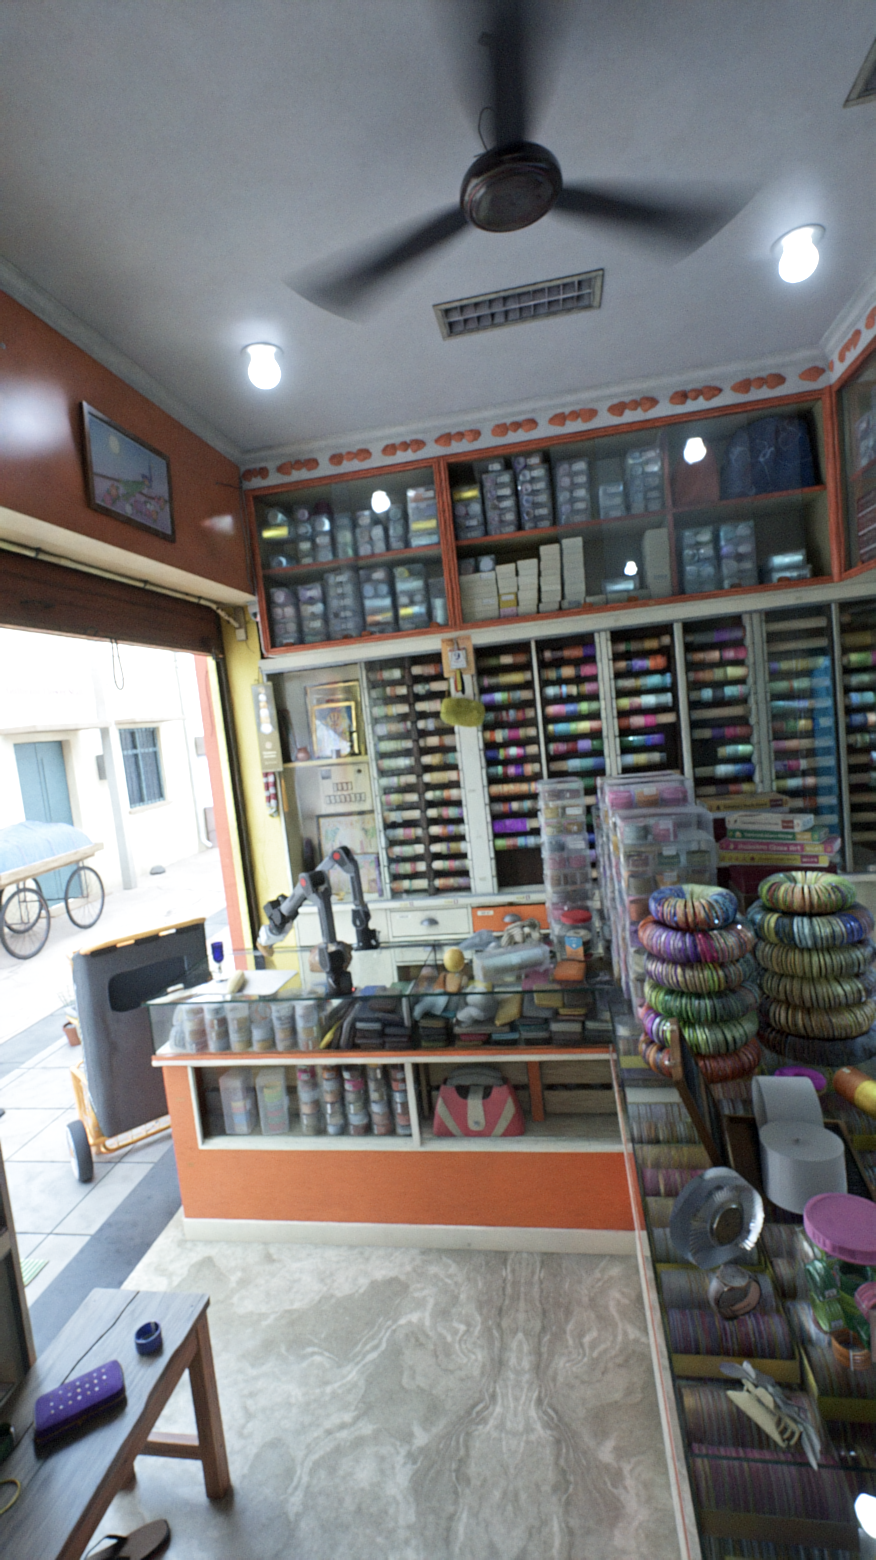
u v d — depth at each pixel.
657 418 3.262
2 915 6.481
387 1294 2.363
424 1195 2.541
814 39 1.602
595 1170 2.421
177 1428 1.979
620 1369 2.013
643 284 2.484
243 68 1.525
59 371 2.305
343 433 3.461
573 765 3.722
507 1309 2.253
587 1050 2.338
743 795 2.251
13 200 1.816
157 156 1.728
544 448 3.454
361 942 2.927
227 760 3.965
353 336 2.617
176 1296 1.800
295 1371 2.115
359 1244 2.594
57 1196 3.079
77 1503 1.330
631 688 3.638
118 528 2.548
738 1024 1.661
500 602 3.543
